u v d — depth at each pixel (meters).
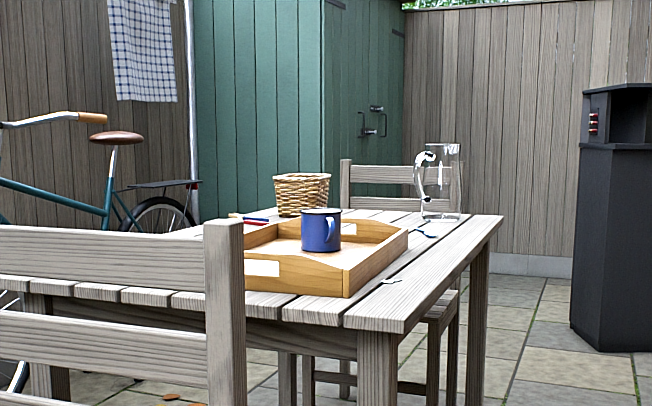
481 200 4.655
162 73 3.007
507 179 4.566
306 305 0.951
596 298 3.003
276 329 1.021
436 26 4.587
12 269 0.815
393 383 0.974
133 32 2.819
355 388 2.582
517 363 2.867
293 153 3.491
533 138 4.459
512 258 4.633
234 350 0.716
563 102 4.354
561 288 4.240
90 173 2.980
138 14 2.828
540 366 2.824
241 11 3.478
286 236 1.492
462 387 2.590
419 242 1.499
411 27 4.653
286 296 1.004
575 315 3.260
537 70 4.383
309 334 1.002
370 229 1.427
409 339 3.194
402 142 4.805
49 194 2.313
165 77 3.020
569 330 3.339
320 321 0.925
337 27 3.488
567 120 4.361
